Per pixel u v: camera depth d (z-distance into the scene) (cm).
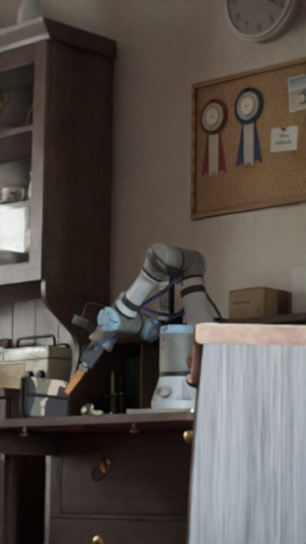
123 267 479.6
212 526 193.9
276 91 441.9
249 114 447.4
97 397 438.2
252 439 196.0
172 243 465.7
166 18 479.0
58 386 398.7
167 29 478.1
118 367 445.7
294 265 431.0
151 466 395.6
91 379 437.1
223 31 461.0
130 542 397.7
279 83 441.5
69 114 472.3
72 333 465.5
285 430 196.6
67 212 467.7
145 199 476.2
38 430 406.6
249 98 447.7
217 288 450.6
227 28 459.9
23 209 474.2
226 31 460.1
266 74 445.4
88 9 505.5
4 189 486.9
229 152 452.2
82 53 479.0
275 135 440.2
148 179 476.3
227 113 454.6
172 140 470.9
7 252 513.0
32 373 471.8
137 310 388.6
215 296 450.8
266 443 196.1
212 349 197.3
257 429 196.3
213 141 457.0
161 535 390.3
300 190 431.4
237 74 452.7
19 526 441.6
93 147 478.8
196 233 459.2
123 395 433.7
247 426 196.2
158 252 380.0
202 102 462.3
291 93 437.7
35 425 381.1
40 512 448.2
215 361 197.1
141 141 480.4
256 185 443.2
